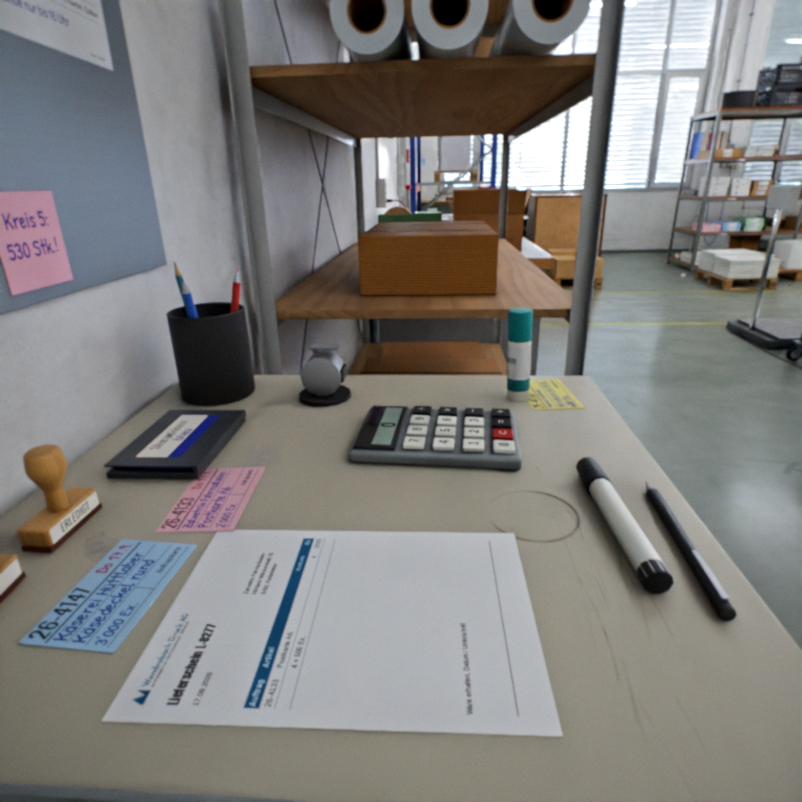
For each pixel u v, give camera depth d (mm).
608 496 385
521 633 290
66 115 484
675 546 357
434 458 459
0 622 306
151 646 287
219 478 451
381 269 1052
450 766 226
